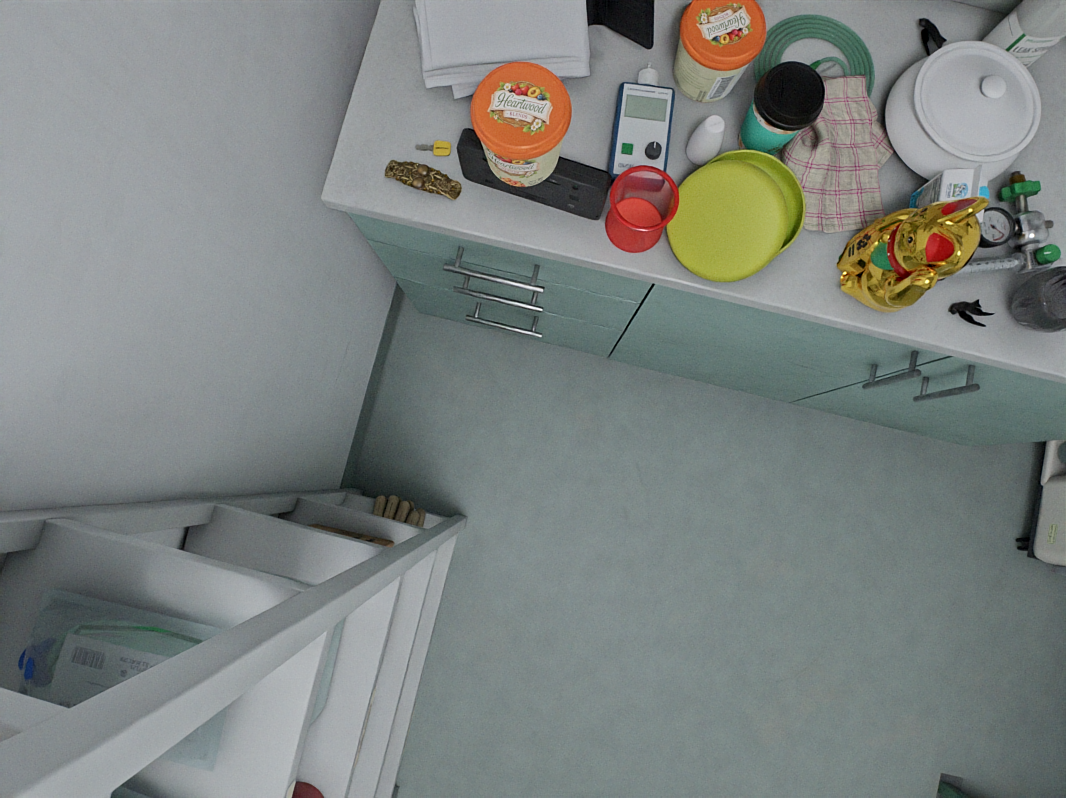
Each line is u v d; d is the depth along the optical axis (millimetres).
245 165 880
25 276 568
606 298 1177
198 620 601
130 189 673
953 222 761
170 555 608
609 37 983
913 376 1024
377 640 927
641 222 947
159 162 707
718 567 1753
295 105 974
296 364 1219
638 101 934
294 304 1146
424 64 906
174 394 846
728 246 879
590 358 1820
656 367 1662
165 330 793
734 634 1733
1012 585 1739
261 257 988
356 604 684
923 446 1783
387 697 1244
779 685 1717
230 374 980
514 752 1704
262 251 986
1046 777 1681
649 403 1804
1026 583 1739
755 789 1688
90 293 653
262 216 960
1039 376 945
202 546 944
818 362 1246
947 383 1169
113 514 717
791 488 1774
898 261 819
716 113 968
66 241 605
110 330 696
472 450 1794
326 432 1480
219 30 751
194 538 945
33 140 541
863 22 983
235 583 604
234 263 915
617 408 1803
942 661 1719
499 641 1737
